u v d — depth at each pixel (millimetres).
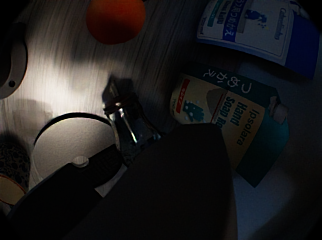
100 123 232
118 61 208
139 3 114
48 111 177
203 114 239
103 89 219
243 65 260
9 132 139
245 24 164
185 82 261
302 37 101
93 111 227
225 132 212
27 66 124
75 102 200
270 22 132
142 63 233
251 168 185
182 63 279
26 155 169
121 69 219
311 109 149
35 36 110
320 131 134
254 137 178
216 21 200
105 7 101
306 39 97
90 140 235
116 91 205
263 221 201
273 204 194
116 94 206
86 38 160
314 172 136
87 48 169
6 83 98
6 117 127
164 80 278
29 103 150
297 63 117
